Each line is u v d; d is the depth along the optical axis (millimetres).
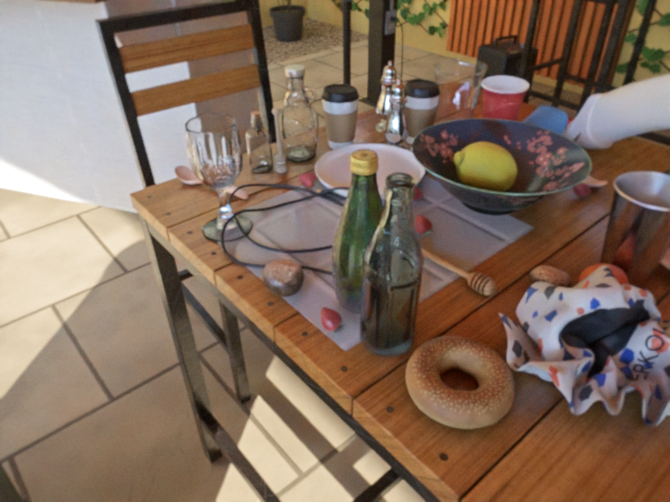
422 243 726
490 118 936
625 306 508
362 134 1020
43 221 2114
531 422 495
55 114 1838
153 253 892
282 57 3855
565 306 519
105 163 1895
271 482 1214
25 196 2275
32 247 1971
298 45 4103
